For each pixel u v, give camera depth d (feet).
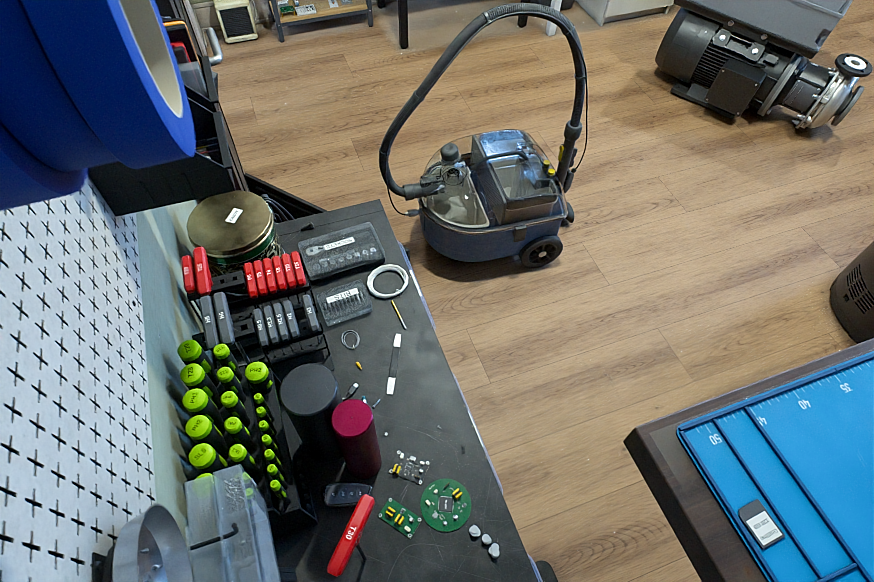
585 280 6.845
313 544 2.739
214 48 3.790
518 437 5.669
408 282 3.673
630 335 6.404
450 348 6.248
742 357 6.272
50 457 1.168
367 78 9.131
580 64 5.405
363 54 9.524
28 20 0.569
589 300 6.674
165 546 1.474
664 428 1.633
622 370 6.140
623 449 5.623
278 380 2.988
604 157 8.156
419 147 8.184
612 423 5.781
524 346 6.286
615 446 5.640
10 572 0.946
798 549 1.442
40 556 1.040
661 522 5.226
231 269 3.344
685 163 8.124
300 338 3.084
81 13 0.565
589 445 5.639
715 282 6.876
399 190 6.110
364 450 2.576
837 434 1.627
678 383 6.065
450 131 8.410
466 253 6.470
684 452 1.593
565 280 6.838
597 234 7.285
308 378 2.520
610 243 7.201
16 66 0.582
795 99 8.184
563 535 5.138
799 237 7.341
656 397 5.963
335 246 3.699
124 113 0.637
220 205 3.396
